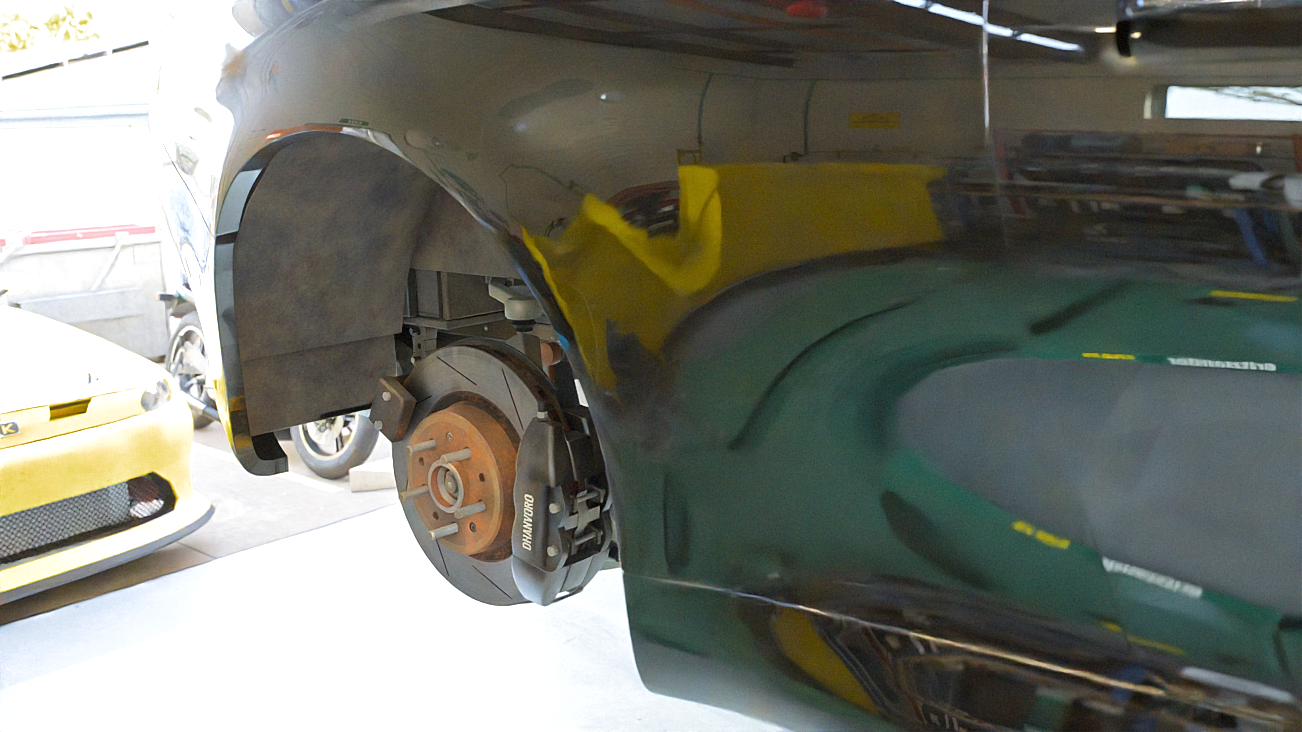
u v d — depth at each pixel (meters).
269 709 3.506
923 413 0.973
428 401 1.580
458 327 1.921
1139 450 0.865
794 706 1.103
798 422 1.044
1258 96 0.750
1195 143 0.776
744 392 1.065
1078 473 0.902
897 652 1.037
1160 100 0.786
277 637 4.001
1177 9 0.745
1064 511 0.930
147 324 8.565
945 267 0.914
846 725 1.069
